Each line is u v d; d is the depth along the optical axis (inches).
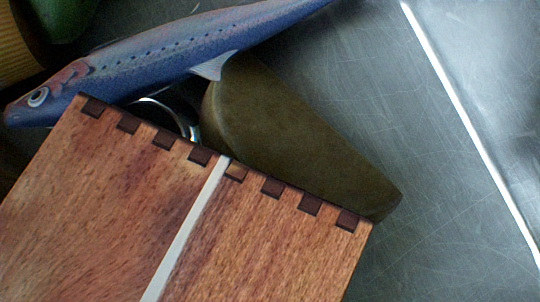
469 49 13.77
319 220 11.70
